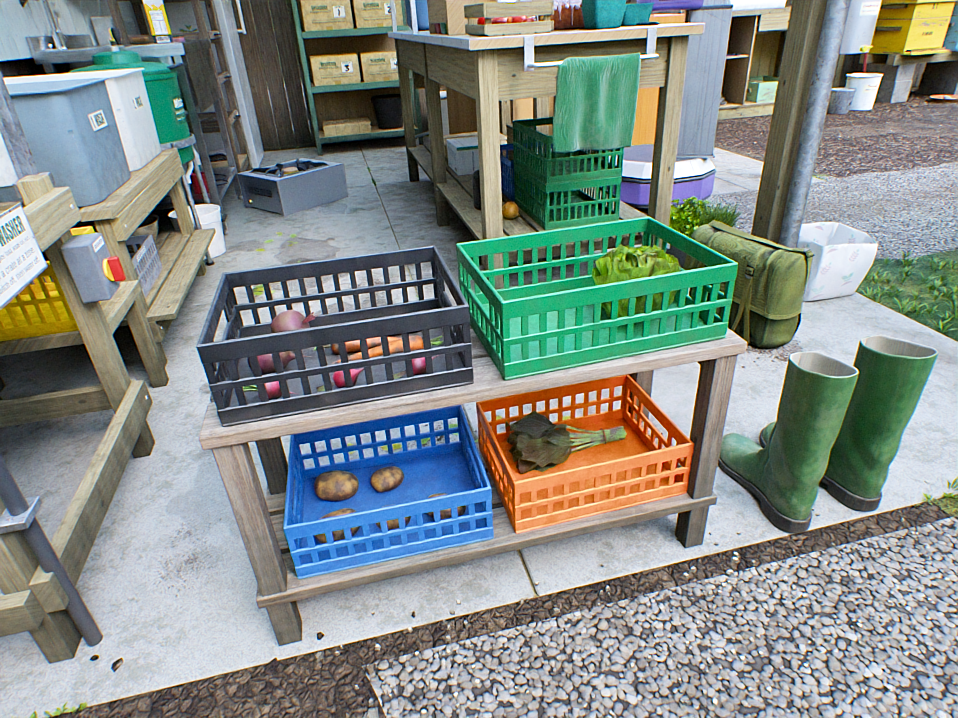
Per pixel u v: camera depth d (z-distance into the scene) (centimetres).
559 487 116.3
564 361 91.2
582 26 203.0
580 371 91.5
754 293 179.1
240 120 428.8
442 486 118.3
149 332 177.0
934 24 545.1
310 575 101.0
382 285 106.9
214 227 280.9
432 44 232.2
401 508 98.4
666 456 107.6
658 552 118.4
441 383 88.2
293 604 103.0
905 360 107.0
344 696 96.6
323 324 107.7
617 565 116.2
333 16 455.3
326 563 100.5
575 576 114.4
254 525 91.1
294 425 84.0
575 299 86.6
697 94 291.2
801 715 90.3
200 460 151.5
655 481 110.1
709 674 96.5
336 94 510.7
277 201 340.5
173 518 133.9
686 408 160.0
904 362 107.3
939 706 90.4
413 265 263.5
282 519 113.5
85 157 164.3
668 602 108.5
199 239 249.5
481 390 88.7
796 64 181.0
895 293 214.5
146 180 200.7
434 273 108.2
